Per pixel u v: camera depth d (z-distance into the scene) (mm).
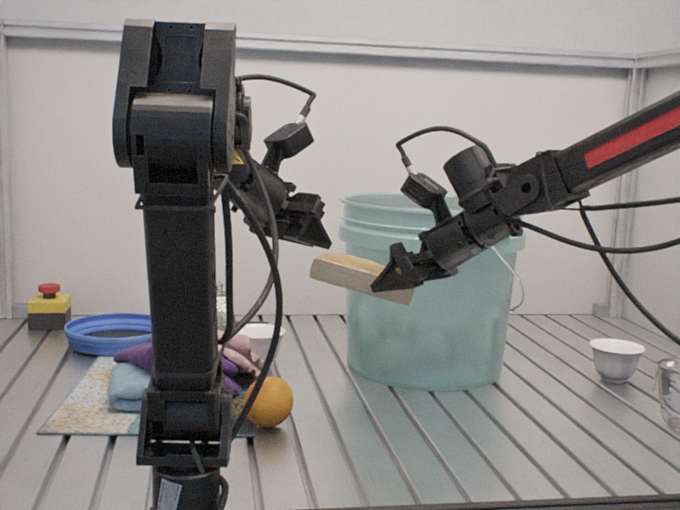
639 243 1725
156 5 1633
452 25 1740
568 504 822
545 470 973
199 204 623
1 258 1561
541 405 1199
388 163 1676
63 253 1601
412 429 1086
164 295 659
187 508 706
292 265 1680
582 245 898
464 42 1751
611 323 1735
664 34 1824
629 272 1765
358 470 951
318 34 1696
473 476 947
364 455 995
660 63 1599
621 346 1356
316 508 869
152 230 632
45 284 1534
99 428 1042
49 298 1522
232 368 1185
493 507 809
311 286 1694
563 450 1053
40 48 1529
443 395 1227
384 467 962
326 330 1583
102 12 1618
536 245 1760
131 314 1512
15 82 1532
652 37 1821
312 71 1618
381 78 1643
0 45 1489
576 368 1395
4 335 1463
